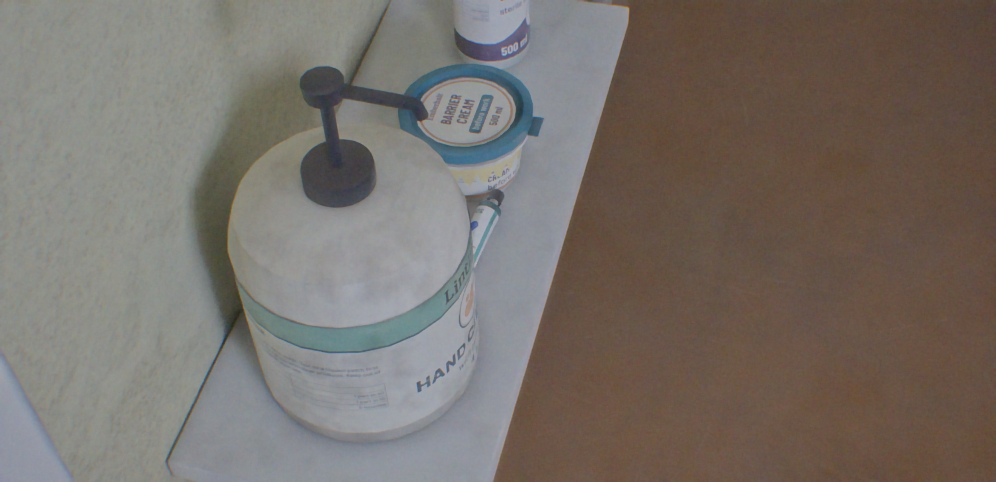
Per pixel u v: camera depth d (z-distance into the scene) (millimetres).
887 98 2625
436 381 925
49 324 759
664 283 2330
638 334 2257
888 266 2336
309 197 847
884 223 2404
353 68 1228
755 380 2184
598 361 2222
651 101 2646
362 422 928
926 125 2569
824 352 2216
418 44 1252
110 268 822
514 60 1219
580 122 1172
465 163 1058
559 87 1204
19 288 721
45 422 774
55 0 707
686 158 2535
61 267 762
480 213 1075
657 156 2541
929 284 2305
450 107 1096
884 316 2262
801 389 2168
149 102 835
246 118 996
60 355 778
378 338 855
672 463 2084
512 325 1023
